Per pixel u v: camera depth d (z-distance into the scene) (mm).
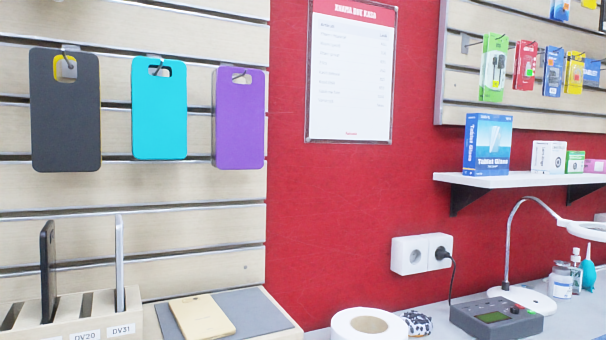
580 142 1287
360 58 859
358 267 914
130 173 653
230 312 651
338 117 847
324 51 817
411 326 848
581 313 999
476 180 876
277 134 790
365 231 914
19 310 544
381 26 877
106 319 512
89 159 543
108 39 620
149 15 644
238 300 698
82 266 633
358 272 916
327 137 839
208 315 621
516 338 853
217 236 731
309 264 852
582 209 1329
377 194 920
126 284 666
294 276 838
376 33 872
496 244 1137
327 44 818
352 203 890
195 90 689
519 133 1139
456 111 987
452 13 951
